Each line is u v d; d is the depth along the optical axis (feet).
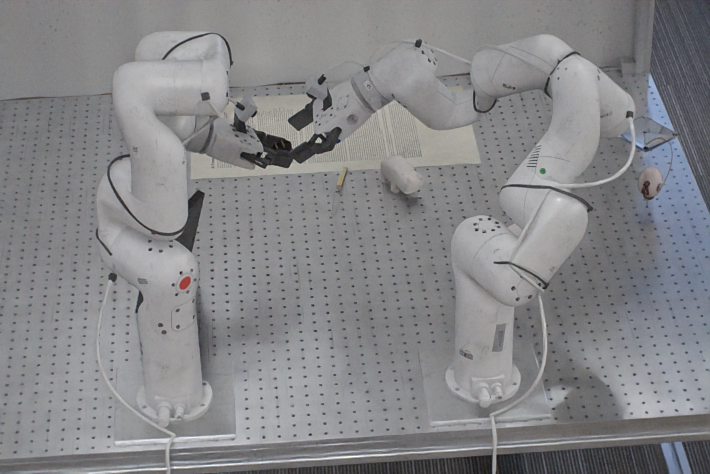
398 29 13.061
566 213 9.563
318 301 11.110
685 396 10.331
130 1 12.787
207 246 11.597
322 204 11.965
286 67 13.187
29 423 10.224
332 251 11.533
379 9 12.968
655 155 12.392
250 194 12.073
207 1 12.847
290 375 10.539
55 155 12.502
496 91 10.328
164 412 10.052
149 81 9.325
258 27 12.975
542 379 10.475
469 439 10.216
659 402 10.309
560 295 11.123
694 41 19.017
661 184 11.777
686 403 10.281
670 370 10.522
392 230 11.711
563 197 9.600
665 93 18.159
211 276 11.335
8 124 12.845
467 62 10.687
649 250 11.492
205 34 9.714
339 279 11.302
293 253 11.521
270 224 11.786
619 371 10.523
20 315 11.038
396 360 10.637
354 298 11.130
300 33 13.039
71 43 12.919
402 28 13.064
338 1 12.903
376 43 13.119
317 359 10.655
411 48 10.783
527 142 12.547
